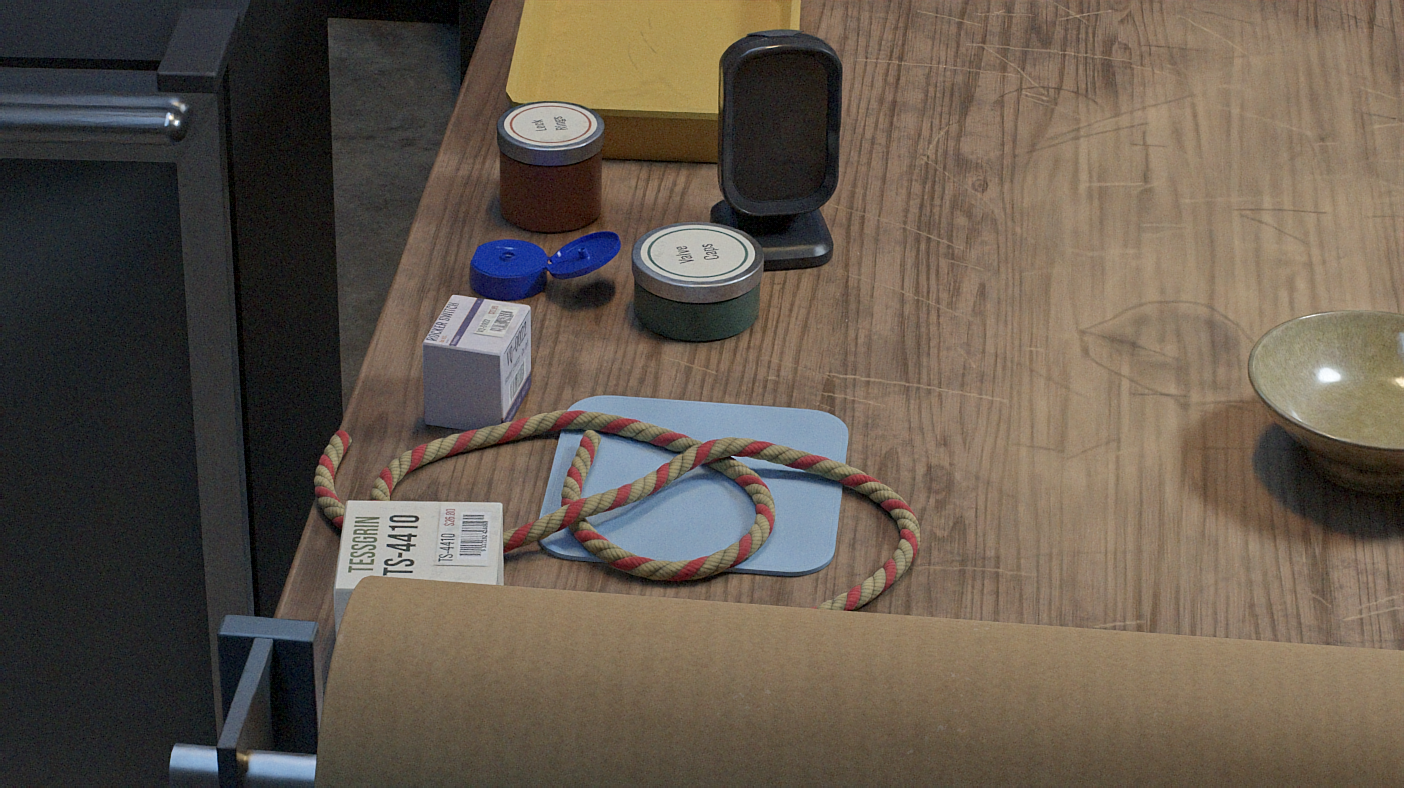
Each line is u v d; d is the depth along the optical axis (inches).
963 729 48.99
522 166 88.28
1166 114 95.59
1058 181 92.10
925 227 89.80
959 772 48.68
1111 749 48.74
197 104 101.47
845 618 51.14
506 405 80.74
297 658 54.09
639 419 81.39
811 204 87.68
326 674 72.89
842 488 79.28
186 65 101.23
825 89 86.35
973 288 87.15
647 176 91.92
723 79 85.46
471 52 168.48
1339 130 95.02
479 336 80.32
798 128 86.75
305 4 118.79
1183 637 51.09
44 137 101.20
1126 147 93.85
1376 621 75.10
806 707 49.27
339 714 49.46
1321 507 78.92
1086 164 92.96
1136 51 98.95
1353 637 74.58
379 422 81.35
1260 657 50.24
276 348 115.36
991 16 100.71
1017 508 78.69
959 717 49.11
